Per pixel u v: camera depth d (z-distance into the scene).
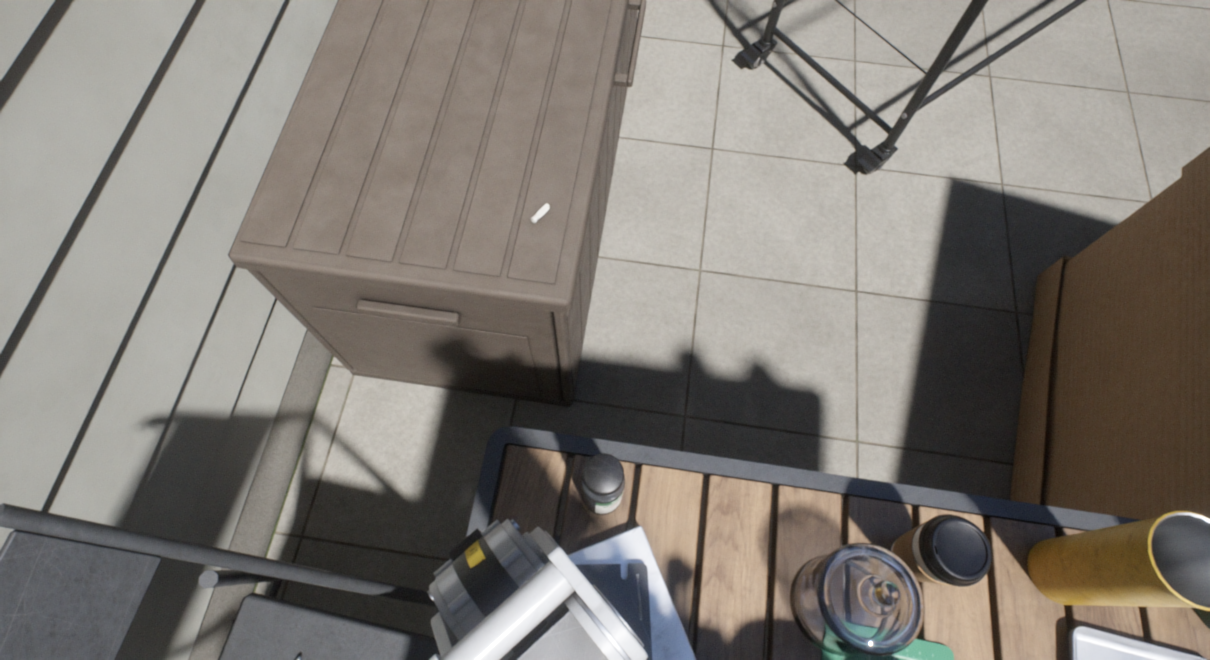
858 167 1.780
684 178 1.763
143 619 1.025
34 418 0.788
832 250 1.676
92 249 0.839
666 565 0.689
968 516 0.710
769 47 1.852
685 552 0.694
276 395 1.325
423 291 1.003
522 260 0.996
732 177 1.765
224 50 1.029
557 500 0.715
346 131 1.092
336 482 1.437
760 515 0.710
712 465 0.730
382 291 1.056
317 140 1.084
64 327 0.813
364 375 1.516
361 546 1.384
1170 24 1.998
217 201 1.067
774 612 0.672
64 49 0.761
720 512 0.711
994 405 1.515
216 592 1.220
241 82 1.075
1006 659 0.655
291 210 1.030
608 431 1.486
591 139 1.092
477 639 0.284
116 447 0.924
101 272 0.856
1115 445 1.180
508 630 0.285
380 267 0.994
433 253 1.000
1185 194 1.206
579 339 1.385
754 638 0.662
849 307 1.612
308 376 1.455
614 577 0.658
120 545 0.708
